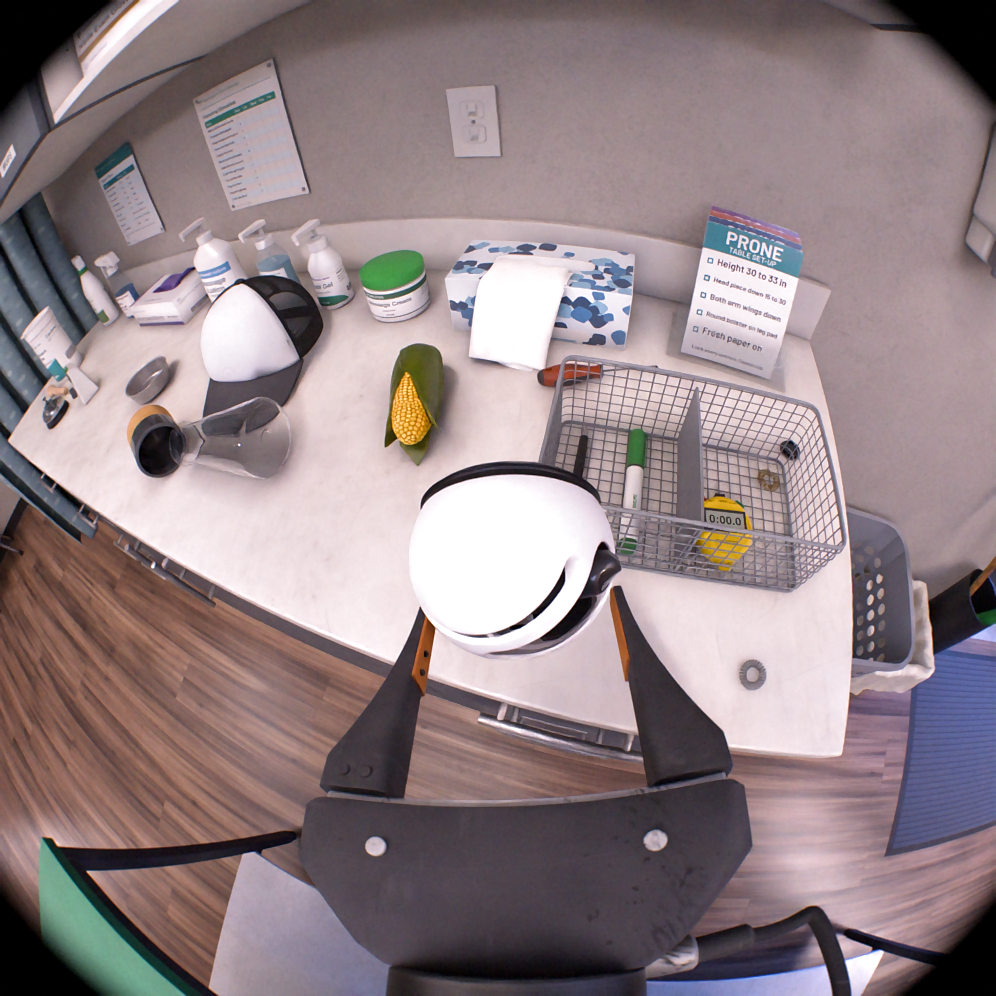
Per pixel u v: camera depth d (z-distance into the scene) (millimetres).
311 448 483
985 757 692
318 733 1121
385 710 132
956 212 244
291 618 377
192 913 718
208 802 974
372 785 107
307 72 381
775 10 168
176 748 1065
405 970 51
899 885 569
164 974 156
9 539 1569
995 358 357
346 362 560
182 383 594
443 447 467
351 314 625
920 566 863
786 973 428
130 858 366
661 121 376
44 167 288
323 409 515
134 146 469
